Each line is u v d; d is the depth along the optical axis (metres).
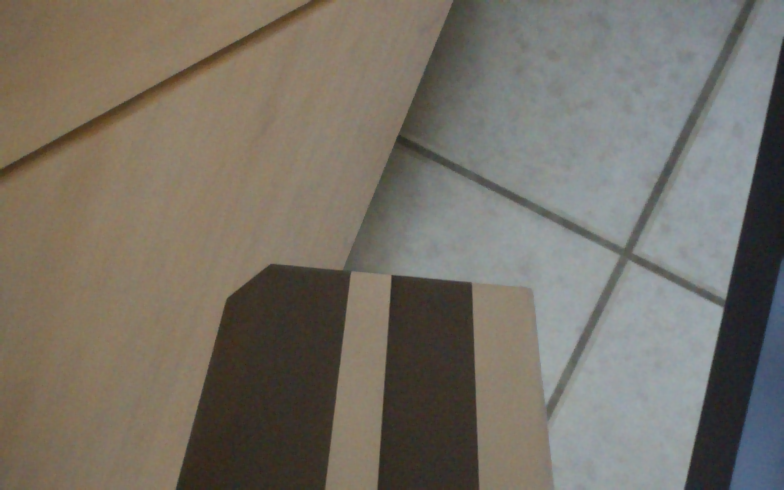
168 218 0.467
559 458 0.775
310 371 0.089
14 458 0.454
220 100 0.457
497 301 0.099
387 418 0.085
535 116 0.728
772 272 0.509
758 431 0.524
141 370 0.508
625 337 0.746
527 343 0.094
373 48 0.552
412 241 0.765
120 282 0.459
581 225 0.736
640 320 0.741
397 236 0.767
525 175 0.737
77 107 0.384
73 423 0.480
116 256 0.447
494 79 0.728
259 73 0.473
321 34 0.502
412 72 0.604
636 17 0.700
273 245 0.562
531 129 0.730
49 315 0.428
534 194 0.739
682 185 0.716
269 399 0.086
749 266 0.518
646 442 0.758
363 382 0.089
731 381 0.529
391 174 0.758
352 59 0.538
